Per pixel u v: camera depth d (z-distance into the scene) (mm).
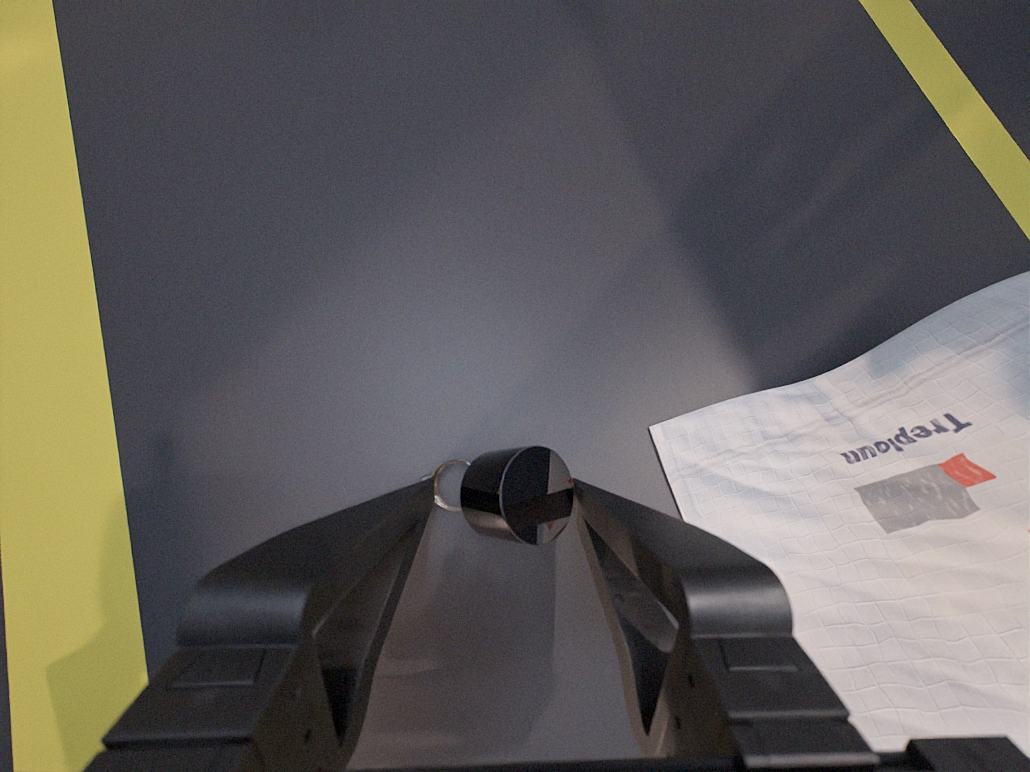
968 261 204
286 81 187
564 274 177
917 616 118
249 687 56
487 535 127
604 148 198
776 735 53
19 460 136
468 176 185
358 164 180
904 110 227
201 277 159
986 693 104
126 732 50
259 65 188
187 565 134
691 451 161
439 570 142
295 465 145
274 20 196
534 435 157
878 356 155
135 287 156
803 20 238
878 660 120
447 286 170
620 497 116
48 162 164
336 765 78
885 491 134
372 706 129
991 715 102
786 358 179
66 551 131
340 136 183
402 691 131
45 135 167
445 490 149
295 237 168
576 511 134
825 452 151
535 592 143
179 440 143
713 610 66
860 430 147
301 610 62
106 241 159
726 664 62
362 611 97
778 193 202
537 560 146
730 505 155
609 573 109
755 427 165
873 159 215
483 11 212
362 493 145
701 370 173
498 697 134
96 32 183
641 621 98
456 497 148
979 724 103
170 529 136
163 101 178
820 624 133
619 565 112
